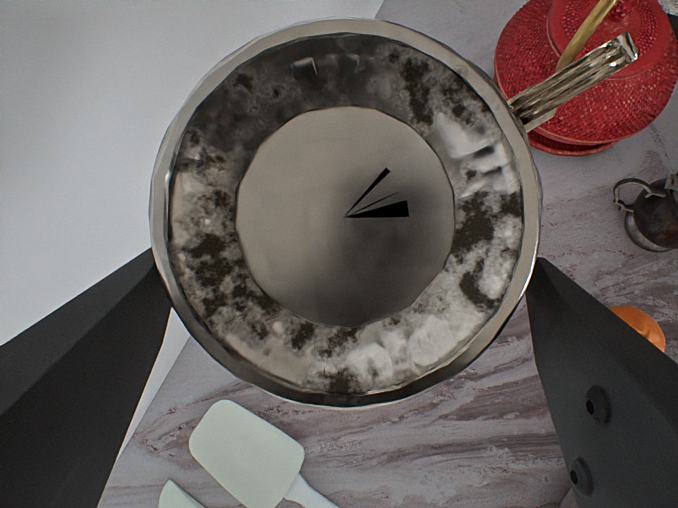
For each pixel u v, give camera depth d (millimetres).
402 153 91
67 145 227
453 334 87
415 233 92
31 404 70
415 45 81
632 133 448
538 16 441
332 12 441
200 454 420
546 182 497
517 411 437
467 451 430
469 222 89
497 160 84
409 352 89
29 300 248
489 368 448
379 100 89
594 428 86
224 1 289
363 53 85
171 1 249
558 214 487
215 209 92
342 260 93
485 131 84
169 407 447
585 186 494
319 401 87
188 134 87
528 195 81
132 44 237
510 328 458
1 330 240
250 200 93
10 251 224
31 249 235
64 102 215
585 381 88
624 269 470
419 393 85
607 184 494
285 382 89
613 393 81
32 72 195
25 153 208
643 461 75
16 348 76
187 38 272
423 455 430
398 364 89
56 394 75
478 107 83
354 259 93
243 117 90
